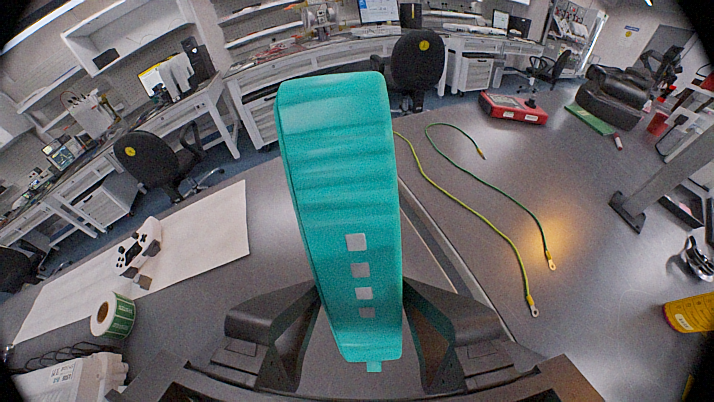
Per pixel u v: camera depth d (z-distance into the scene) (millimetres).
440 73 1413
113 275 307
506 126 487
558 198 319
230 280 298
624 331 145
